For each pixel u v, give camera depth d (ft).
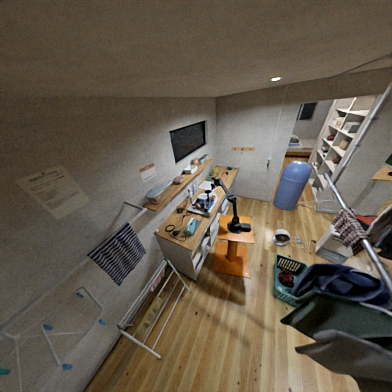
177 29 0.900
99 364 4.363
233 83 3.703
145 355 4.485
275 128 7.666
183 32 0.945
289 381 3.760
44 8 0.606
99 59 1.174
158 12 0.726
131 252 3.351
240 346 4.404
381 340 2.030
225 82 3.345
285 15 0.914
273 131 7.790
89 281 3.537
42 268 2.647
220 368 4.084
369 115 5.884
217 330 4.781
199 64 1.686
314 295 2.149
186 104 5.740
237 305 5.305
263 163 9.047
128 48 1.057
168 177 5.647
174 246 5.191
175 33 0.943
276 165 8.718
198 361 4.247
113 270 3.009
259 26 1.005
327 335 1.814
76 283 3.261
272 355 4.174
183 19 0.810
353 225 2.471
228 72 2.331
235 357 4.226
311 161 12.279
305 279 2.681
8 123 1.980
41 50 0.922
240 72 2.462
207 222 5.619
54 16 0.657
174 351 4.483
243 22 0.926
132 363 4.372
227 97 7.978
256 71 2.569
